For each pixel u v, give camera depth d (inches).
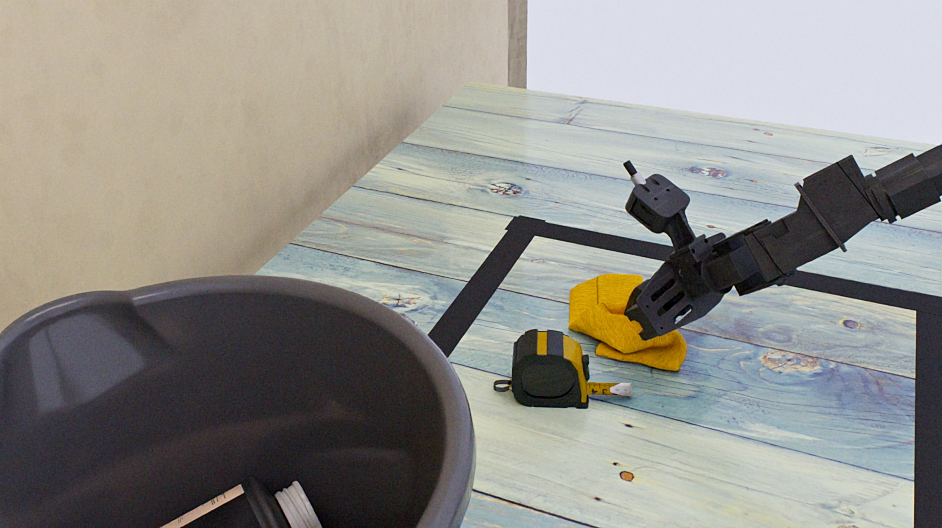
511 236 45.83
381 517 26.42
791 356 37.28
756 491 31.16
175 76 39.41
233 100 43.61
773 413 34.43
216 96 42.33
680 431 33.72
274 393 26.87
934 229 45.48
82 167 35.37
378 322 24.09
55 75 33.29
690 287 34.57
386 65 57.94
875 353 37.32
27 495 24.10
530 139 55.50
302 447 27.45
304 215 51.89
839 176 29.94
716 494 31.08
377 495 26.30
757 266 33.15
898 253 43.68
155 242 40.24
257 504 25.64
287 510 26.35
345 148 54.94
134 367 25.81
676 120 57.39
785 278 31.57
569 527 30.02
